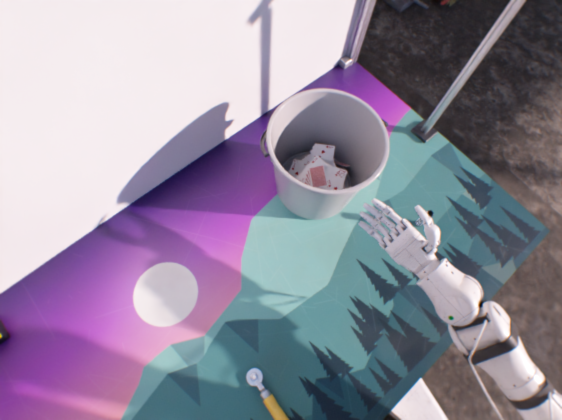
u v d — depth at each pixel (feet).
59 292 2.878
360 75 3.881
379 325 2.907
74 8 1.644
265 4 2.478
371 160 2.867
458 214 3.314
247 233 3.145
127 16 1.856
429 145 3.585
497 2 8.186
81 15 1.690
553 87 7.295
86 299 2.869
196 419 2.593
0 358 2.672
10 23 1.507
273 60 3.046
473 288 2.265
